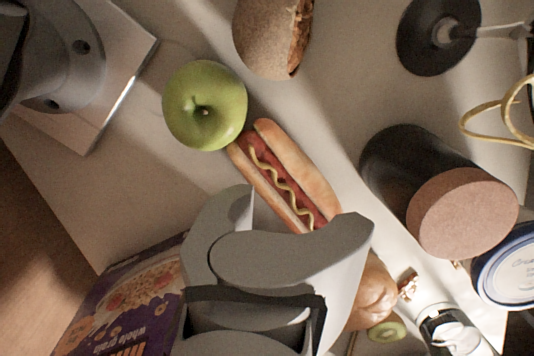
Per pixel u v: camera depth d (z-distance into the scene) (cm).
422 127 31.2
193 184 33.5
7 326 30.9
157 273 30.7
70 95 25.8
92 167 32.2
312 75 28.5
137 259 35.9
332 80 28.8
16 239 34.3
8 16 15.2
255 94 29.2
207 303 12.6
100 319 28.7
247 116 30.2
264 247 15.1
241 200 20.4
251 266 13.8
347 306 18.4
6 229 33.5
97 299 32.4
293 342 13.7
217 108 23.3
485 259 25.2
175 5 25.6
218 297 12.0
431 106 30.2
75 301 40.3
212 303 12.9
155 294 27.7
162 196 34.1
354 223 18.7
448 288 42.0
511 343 166.3
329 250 15.2
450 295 42.6
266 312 13.1
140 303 27.7
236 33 21.9
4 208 33.8
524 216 25.9
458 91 29.6
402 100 29.8
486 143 32.2
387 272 36.1
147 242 36.9
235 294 12.5
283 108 29.9
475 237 22.5
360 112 30.3
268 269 13.7
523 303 27.6
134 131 30.5
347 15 26.3
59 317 37.3
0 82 17.9
